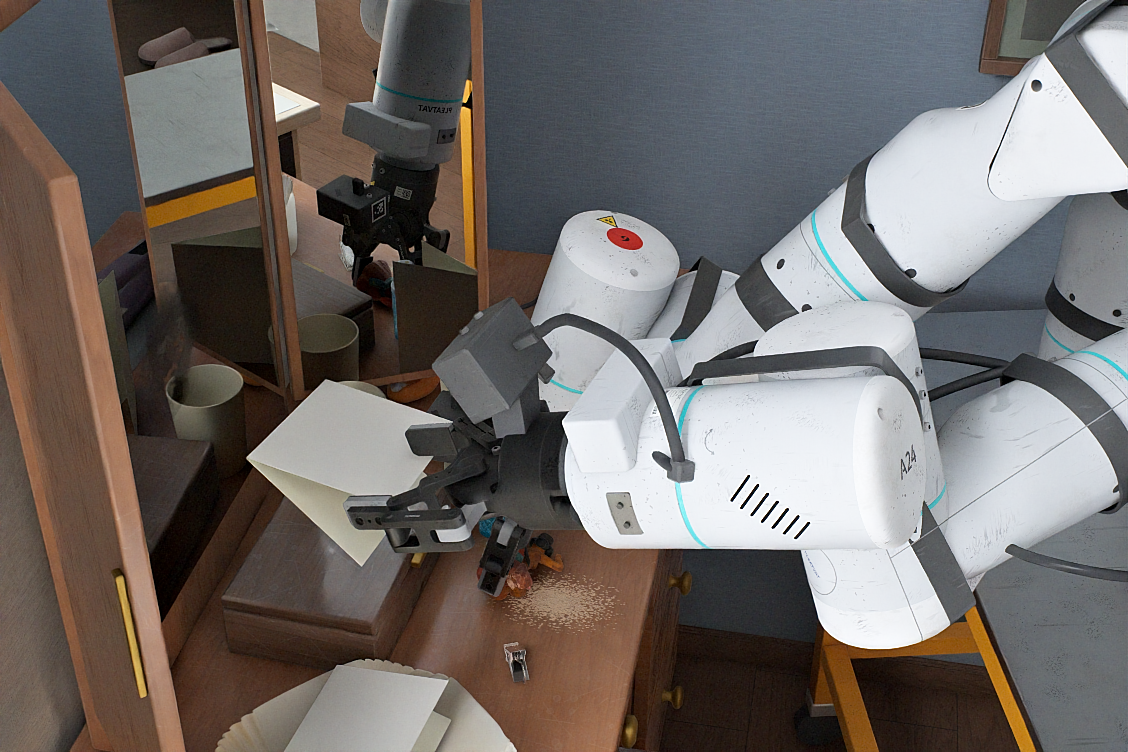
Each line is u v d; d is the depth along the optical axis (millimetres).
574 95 1941
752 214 1987
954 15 1796
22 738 1231
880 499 853
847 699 2070
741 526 897
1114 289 1549
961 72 1832
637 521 929
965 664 2334
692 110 1923
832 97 1879
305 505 1051
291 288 1515
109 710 1159
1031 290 1972
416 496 1004
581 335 1240
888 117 1880
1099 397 1026
